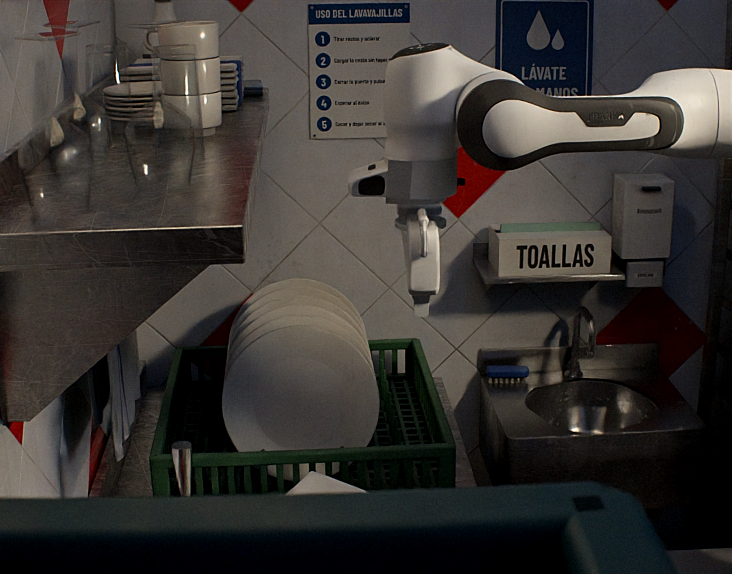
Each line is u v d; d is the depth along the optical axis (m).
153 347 2.252
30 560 0.168
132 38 2.054
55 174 1.308
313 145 2.143
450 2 2.072
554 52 2.110
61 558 0.168
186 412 2.070
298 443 1.824
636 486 2.051
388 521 0.173
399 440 1.848
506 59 2.109
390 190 1.255
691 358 2.340
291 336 1.858
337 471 1.803
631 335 2.313
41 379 1.204
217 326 2.248
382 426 2.015
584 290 2.274
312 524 0.172
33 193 1.210
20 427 1.293
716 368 2.352
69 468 1.556
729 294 2.299
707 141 1.225
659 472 2.045
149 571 0.169
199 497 0.181
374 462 1.737
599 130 1.167
